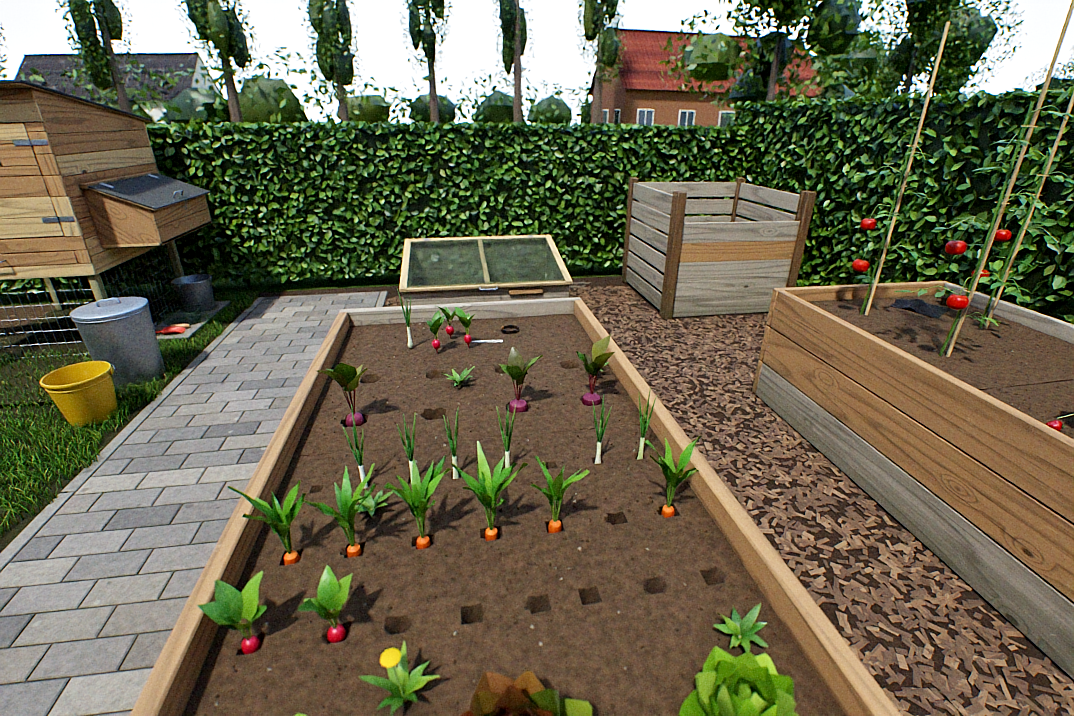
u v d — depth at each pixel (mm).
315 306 3728
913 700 1184
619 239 4380
